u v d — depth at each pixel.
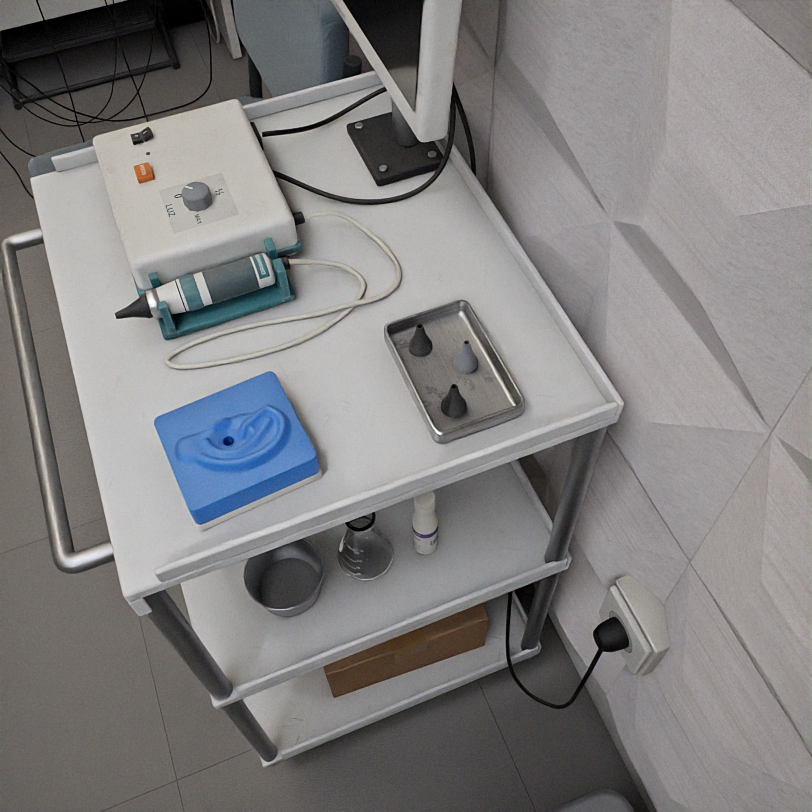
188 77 2.331
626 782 1.317
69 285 0.846
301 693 1.268
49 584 1.525
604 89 0.699
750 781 0.843
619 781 1.318
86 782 1.339
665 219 0.633
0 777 1.347
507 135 0.910
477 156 1.036
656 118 0.625
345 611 0.995
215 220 0.808
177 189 0.833
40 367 1.795
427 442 0.734
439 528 1.050
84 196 0.917
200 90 2.297
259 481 0.677
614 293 0.791
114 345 0.803
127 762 1.354
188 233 0.800
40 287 1.920
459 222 0.879
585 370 0.771
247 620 0.992
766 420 0.653
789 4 0.479
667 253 0.646
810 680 0.654
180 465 0.687
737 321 0.611
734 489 0.736
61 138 2.204
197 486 0.676
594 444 0.780
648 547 0.914
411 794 1.316
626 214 0.722
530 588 1.495
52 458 0.765
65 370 1.788
